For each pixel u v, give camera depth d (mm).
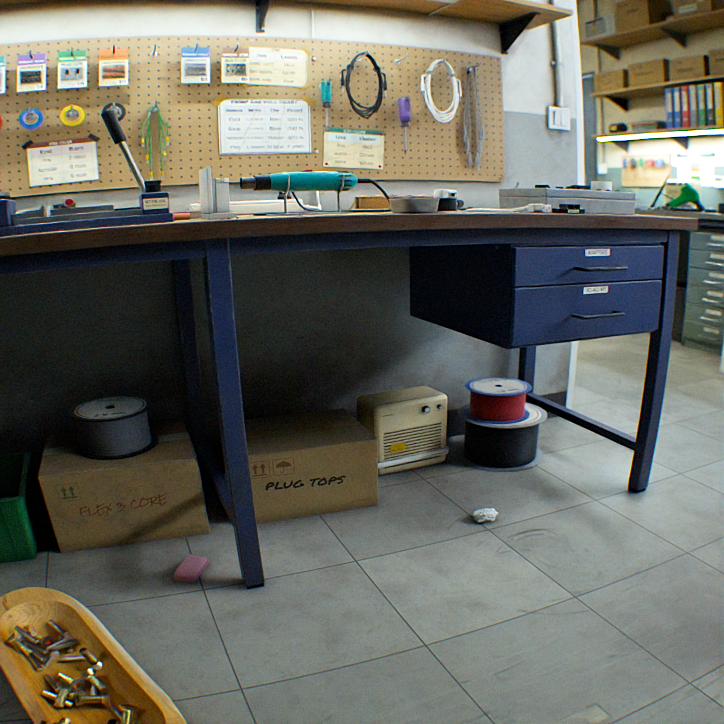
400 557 1331
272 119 1542
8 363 1483
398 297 1835
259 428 1607
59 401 1560
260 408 1776
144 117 1426
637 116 3883
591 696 852
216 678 933
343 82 1538
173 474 1365
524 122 1821
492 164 1809
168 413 1681
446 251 1444
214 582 1233
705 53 3194
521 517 1487
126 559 1310
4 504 1216
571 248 1249
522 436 1756
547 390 2144
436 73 1662
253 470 1444
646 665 909
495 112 1763
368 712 855
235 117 1506
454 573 1258
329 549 1371
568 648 984
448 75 1643
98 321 1544
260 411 1778
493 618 1093
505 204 1423
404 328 1870
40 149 1354
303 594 1195
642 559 1252
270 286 1687
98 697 808
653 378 1474
